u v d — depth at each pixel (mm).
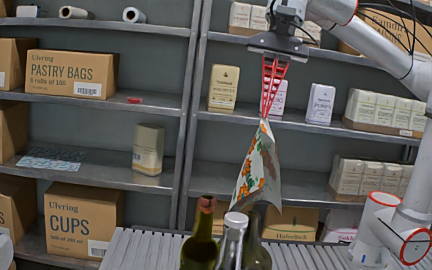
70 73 1575
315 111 1692
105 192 1874
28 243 1874
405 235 870
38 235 1978
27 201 1985
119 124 2138
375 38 874
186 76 1595
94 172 1770
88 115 2112
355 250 1068
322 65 2130
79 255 1842
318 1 729
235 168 2127
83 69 1575
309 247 1164
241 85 2129
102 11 1968
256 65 2106
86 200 1767
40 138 2124
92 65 1574
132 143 2172
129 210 2278
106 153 2072
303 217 1900
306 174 2185
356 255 1058
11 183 1901
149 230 1151
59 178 1674
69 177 1676
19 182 1936
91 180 1687
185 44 2050
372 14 1601
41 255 1796
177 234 1147
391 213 967
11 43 1517
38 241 1918
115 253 1009
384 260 1032
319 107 1688
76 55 1557
